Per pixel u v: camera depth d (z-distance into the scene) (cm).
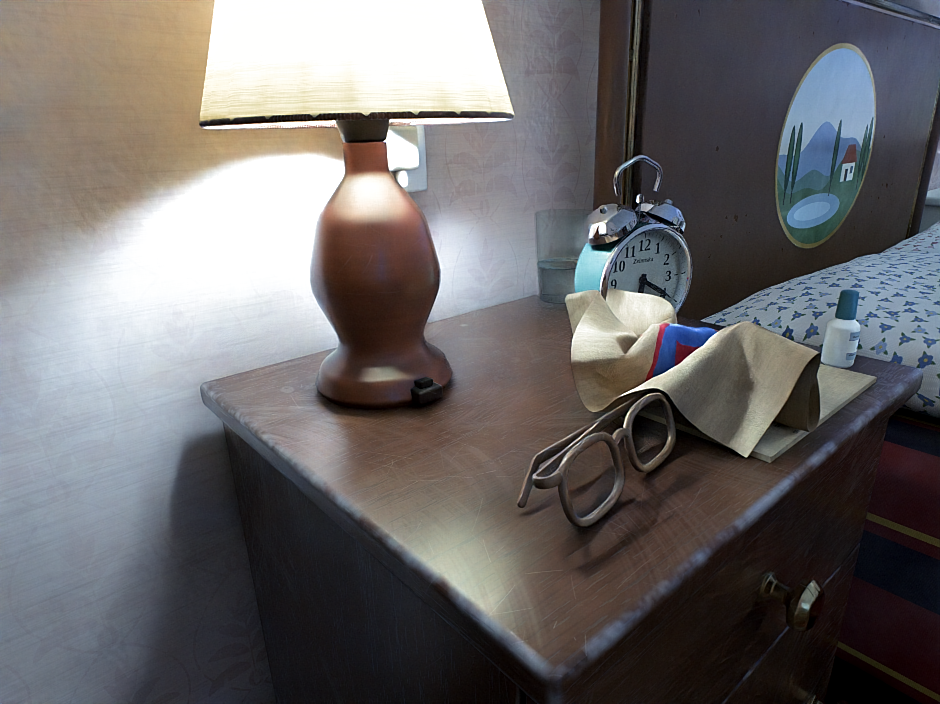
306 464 37.4
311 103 32.7
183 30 45.9
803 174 107.6
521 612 25.3
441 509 32.4
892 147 134.4
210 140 48.9
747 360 38.5
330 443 39.9
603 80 68.8
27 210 42.3
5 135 40.6
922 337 62.0
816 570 47.1
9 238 42.0
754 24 85.5
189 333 51.5
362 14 32.6
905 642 60.2
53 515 48.0
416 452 38.4
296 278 56.7
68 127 42.7
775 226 105.5
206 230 50.4
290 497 44.0
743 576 36.4
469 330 62.2
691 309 93.3
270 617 57.2
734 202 94.0
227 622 60.7
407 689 36.2
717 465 35.8
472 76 36.3
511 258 74.5
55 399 46.2
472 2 37.4
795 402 37.8
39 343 44.7
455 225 67.5
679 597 27.4
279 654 58.1
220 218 50.9
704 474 34.9
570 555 28.6
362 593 37.9
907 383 46.7
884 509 61.3
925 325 63.3
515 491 33.9
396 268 42.1
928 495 58.4
